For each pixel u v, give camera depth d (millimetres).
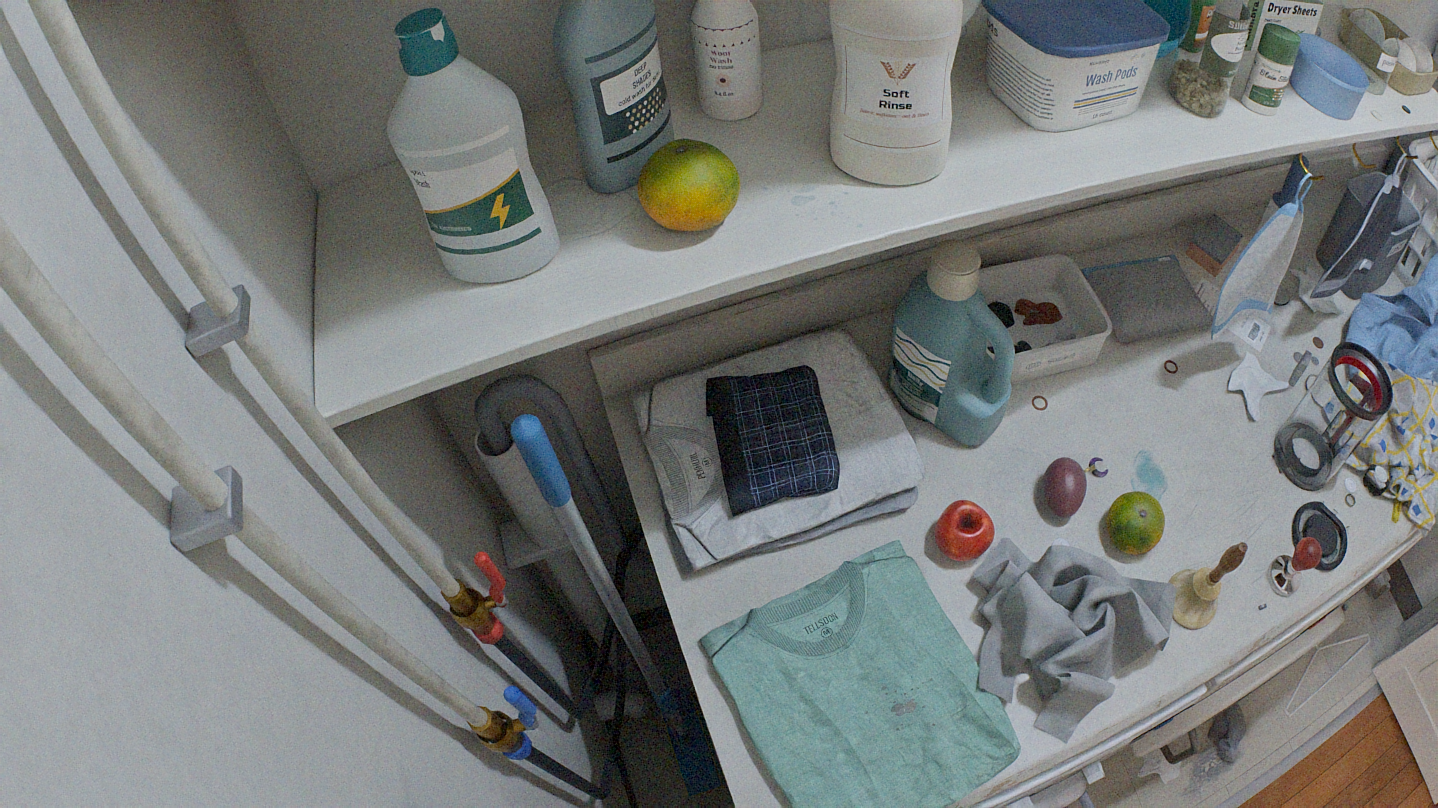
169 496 359
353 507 653
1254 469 1015
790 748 881
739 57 684
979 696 886
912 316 978
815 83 771
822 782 857
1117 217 1193
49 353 271
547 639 1397
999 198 668
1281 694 1643
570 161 738
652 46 624
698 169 619
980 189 675
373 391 619
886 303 1199
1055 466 996
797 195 685
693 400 1114
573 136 758
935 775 853
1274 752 1571
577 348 1104
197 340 415
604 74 602
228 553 408
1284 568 911
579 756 1288
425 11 487
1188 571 940
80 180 313
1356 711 1568
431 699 684
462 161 553
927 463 1076
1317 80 707
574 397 1184
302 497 547
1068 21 646
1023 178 680
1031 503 1030
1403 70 733
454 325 645
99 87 280
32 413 251
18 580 217
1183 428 1062
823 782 857
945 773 852
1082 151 696
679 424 1099
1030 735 877
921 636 941
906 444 1042
